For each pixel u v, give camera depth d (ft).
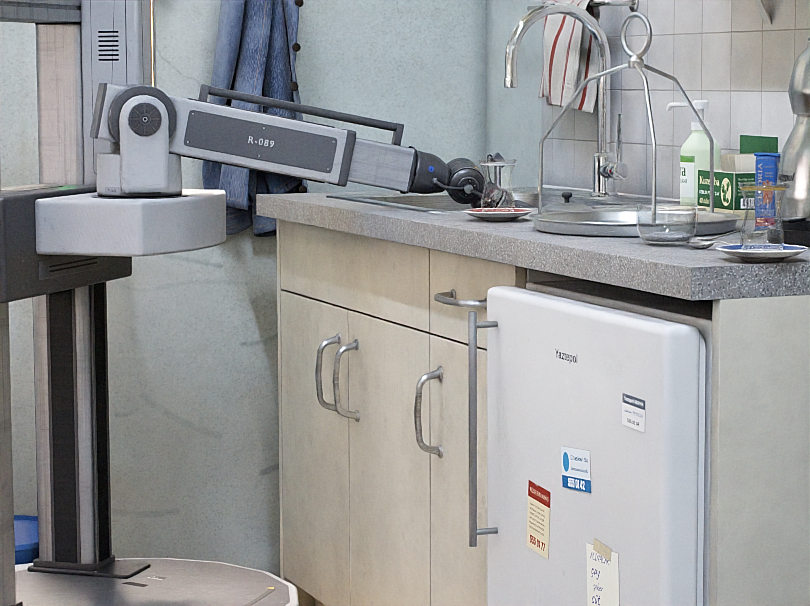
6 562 11.300
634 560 8.639
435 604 11.208
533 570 9.563
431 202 13.218
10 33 13.670
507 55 12.477
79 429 12.250
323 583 12.894
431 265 11.050
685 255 8.759
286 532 13.527
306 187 13.931
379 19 14.613
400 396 11.549
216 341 14.400
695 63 12.126
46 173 12.179
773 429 8.440
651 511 8.483
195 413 14.395
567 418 9.164
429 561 11.262
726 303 8.301
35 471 14.017
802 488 8.519
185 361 14.332
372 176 11.663
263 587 11.999
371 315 12.005
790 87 9.224
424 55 14.765
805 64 9.130
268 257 14.481
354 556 12.353
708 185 11.099
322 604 13.583
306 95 14.468
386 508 11.827
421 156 11.766
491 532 9.899
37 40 12.117
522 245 9.673
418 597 11.433
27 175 13.802
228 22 13.737
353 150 11.595
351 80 14.580
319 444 12.848
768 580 8.501
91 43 11.946
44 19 11.540
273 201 13.053
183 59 14.118
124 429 14.218
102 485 12.381
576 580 9.153
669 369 8.334
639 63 10.068
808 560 8.564
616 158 12.604
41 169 12.191
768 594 8.508
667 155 12.483
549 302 9.312
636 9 12.747
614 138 13.103
